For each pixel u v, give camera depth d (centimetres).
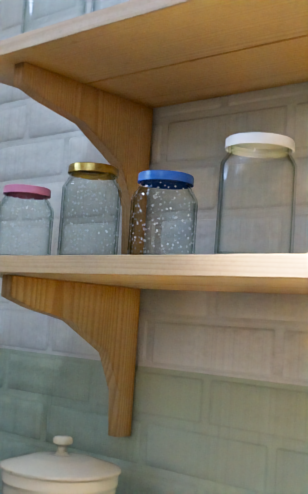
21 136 142.9
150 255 79.9
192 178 88.6
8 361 138.1
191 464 108.0
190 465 108.1
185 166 115.6
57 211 133.6
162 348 114.1
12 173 143.4
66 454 102.5
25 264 93.2
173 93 111.7
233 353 105.6
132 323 116.3
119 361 114.2
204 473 106.4
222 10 80.7
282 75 100.2
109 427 114.9
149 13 82.9
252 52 92.5
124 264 82.1
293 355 99.2
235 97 110.4
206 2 78.9
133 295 116.6
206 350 108.7
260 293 103.6
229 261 72.9
